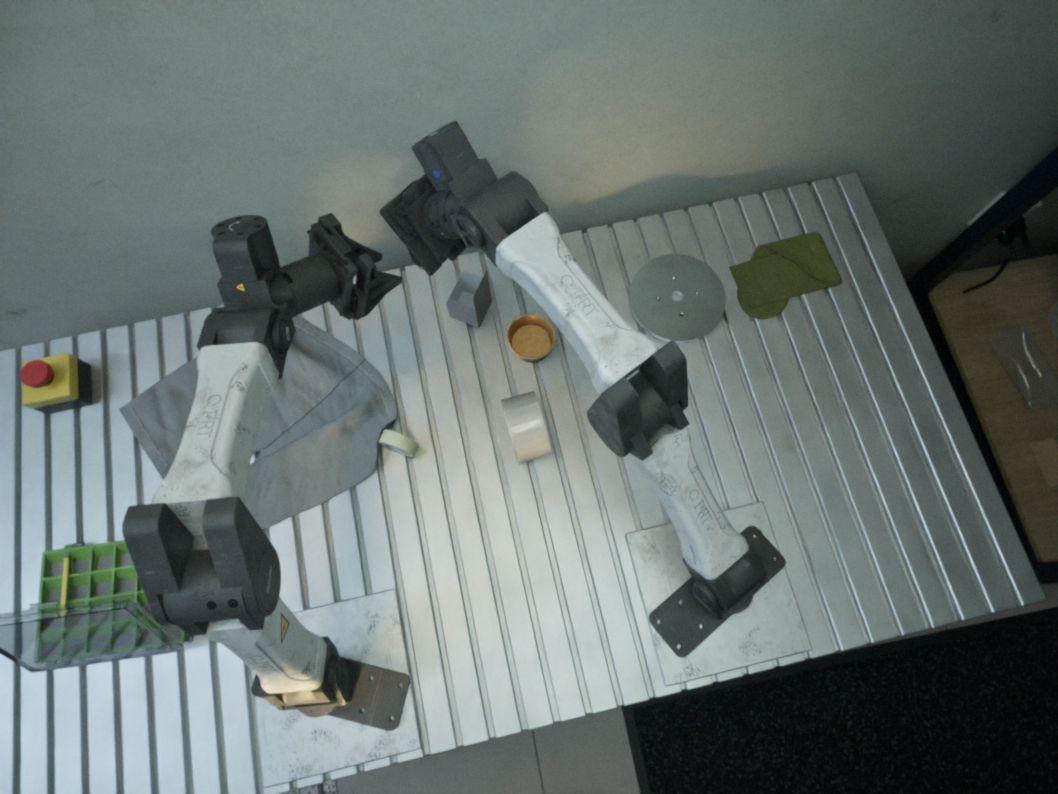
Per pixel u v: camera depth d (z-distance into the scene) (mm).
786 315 1096
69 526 1003
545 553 984
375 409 1047
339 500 1011
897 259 1690
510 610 961
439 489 1015
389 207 827
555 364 1074
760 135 1096
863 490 1008
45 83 751
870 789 1511
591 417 742
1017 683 1574
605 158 1074
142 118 823
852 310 1097
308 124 884
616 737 1553
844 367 1067
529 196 695
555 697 926
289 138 901
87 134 829
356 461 1026
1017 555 977
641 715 1561
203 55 756
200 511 583
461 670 937
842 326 1094
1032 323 1640
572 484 1015
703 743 1542
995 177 1385
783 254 1118
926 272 1608
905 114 1119
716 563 803
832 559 978
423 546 1001
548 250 684
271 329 709
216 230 726
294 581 976
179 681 937
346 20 750
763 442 1032
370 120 898
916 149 1227
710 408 1049
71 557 969
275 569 635
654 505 1004
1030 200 1292
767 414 1045
